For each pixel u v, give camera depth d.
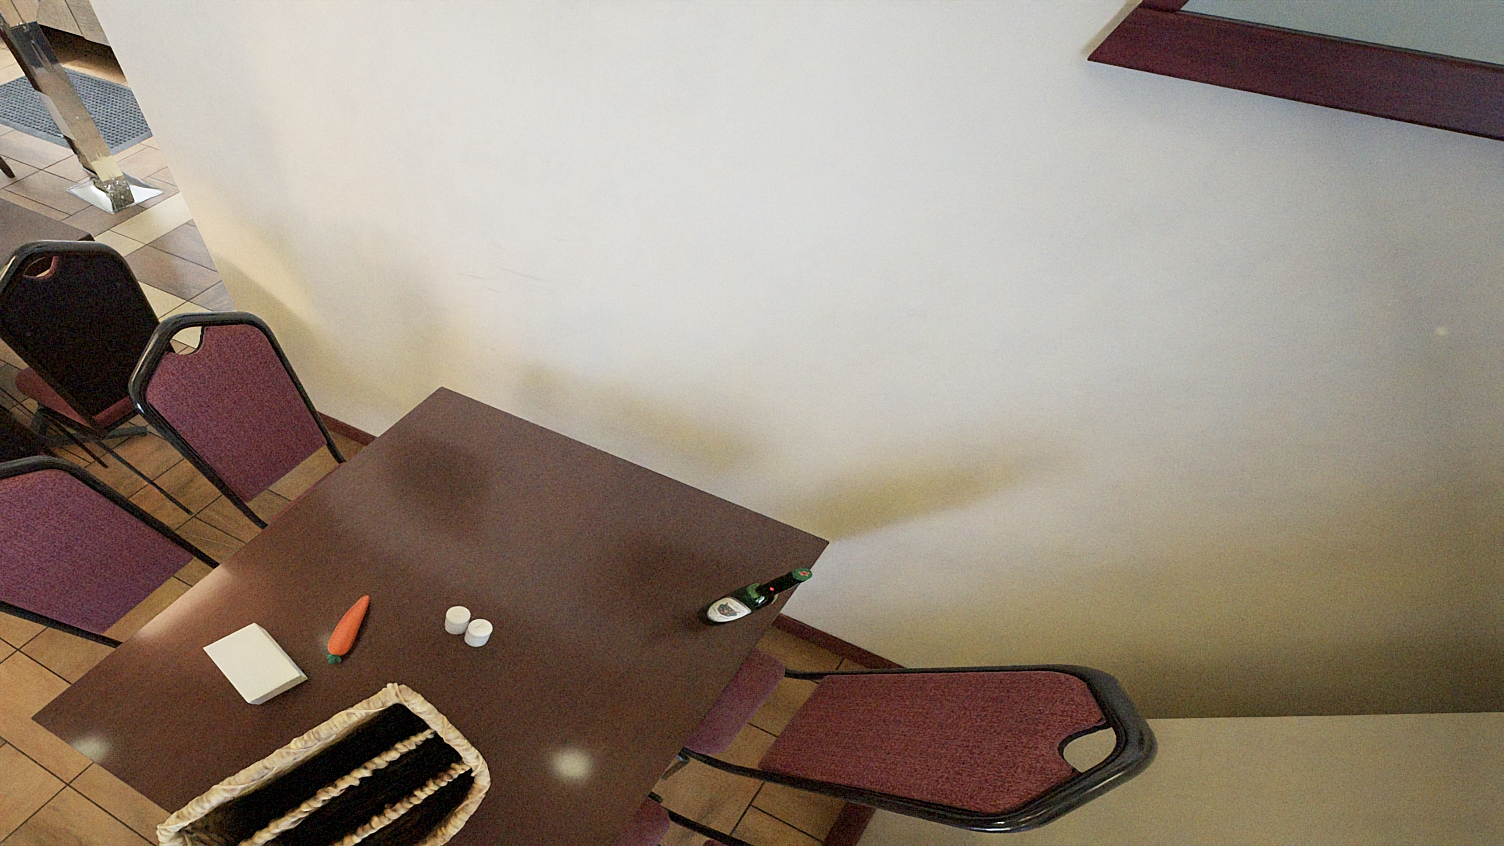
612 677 0.771
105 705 0.762
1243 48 0.408
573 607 0.818
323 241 1.103
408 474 0.928
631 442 1.182
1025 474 0.803
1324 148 0.437
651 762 0.720
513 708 0.753
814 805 1.375
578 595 0.826
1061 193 0.531
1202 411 0.630
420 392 1.425
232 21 0.791
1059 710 0.621
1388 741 0.684
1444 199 0.430
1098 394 0.666
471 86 0.709
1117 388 0.651
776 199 0.653
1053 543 0.884
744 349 0.850
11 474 0.762
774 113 0.584
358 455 0.947
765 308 0.776
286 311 1.400
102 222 2.460
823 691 0.959
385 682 0.771
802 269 0.707
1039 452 0.765
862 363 0.777
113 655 0.793
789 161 0.614
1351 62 0.392
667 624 0.804
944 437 0.815
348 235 1.054
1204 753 0.835
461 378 1.282
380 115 0.806
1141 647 0.985
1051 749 0.602
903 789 0.685
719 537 0.867
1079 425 0.708
